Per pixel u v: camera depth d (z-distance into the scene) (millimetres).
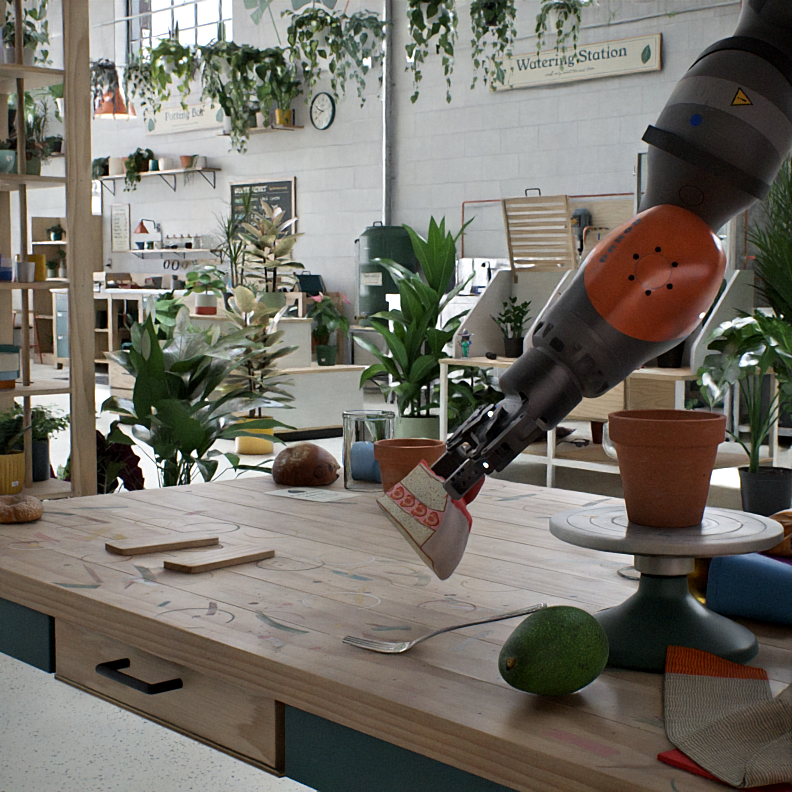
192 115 14543
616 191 10536
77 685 1587
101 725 3411
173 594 1447
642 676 1157
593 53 10573
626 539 1153
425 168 12058
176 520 1876
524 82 11105
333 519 1886
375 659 1206
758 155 1422
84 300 4705
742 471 6178
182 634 1307
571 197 10798
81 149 4659
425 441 1992
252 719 1335
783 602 1302
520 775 992
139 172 14994
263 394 8875
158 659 1454
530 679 1059
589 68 10610
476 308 7773
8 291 5152
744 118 1415
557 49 8638
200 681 1398
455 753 1040
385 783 1195
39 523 1851
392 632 1296
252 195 13898
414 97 9771
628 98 10402
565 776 960
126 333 14946
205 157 14288
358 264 12066
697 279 1386
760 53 1439
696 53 9935
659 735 1011
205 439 4842
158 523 1853
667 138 1442
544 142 11037
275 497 2068
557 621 1081
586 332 1384
